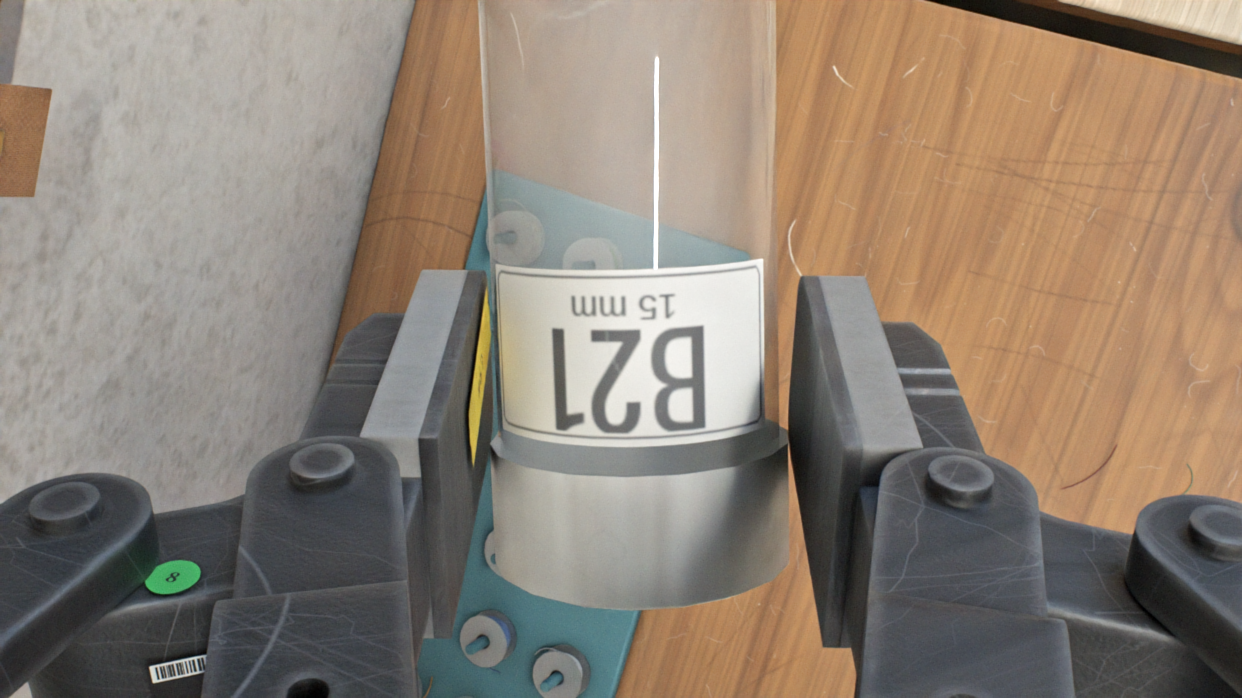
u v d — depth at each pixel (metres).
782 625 0.478
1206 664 0.094
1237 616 0.088
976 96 0.432
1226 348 0.409
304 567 0.092
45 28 0.368
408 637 0.078
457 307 0.131
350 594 0.082
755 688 0.485
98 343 0.430
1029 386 0.434
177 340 0.465
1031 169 0.427
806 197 0.459
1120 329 0.421
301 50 0.472
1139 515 0.098
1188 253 0.411
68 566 0.092
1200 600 0.090
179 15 0.412
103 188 0.408
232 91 0.446
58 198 0.393
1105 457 0.427
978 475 0.100
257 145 0.468
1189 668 0.094
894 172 0.445
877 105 0.446
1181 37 0.506
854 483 0.110
